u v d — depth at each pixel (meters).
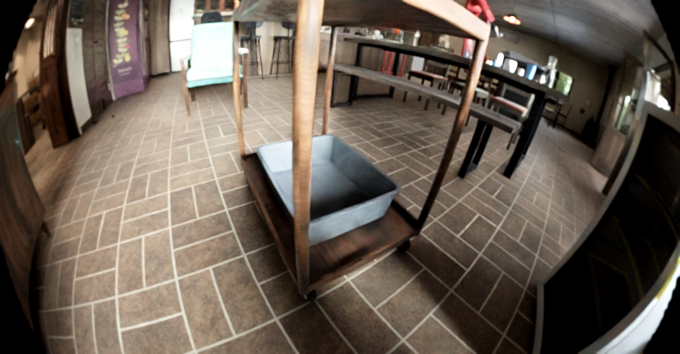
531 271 0.713
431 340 0.510
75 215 0.577
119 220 0.672
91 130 1.370
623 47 1.478
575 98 4.675
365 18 0.505
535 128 1.647
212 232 0.762
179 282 0.553
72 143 1.108
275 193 0.776
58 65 0.702
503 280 0.688
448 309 0.599
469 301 0.621
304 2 0.199
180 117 1.736
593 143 3.971
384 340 0.513
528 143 1.744
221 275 0.619
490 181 1.358
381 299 0.631
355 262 0.583
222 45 2.071
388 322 0.563
